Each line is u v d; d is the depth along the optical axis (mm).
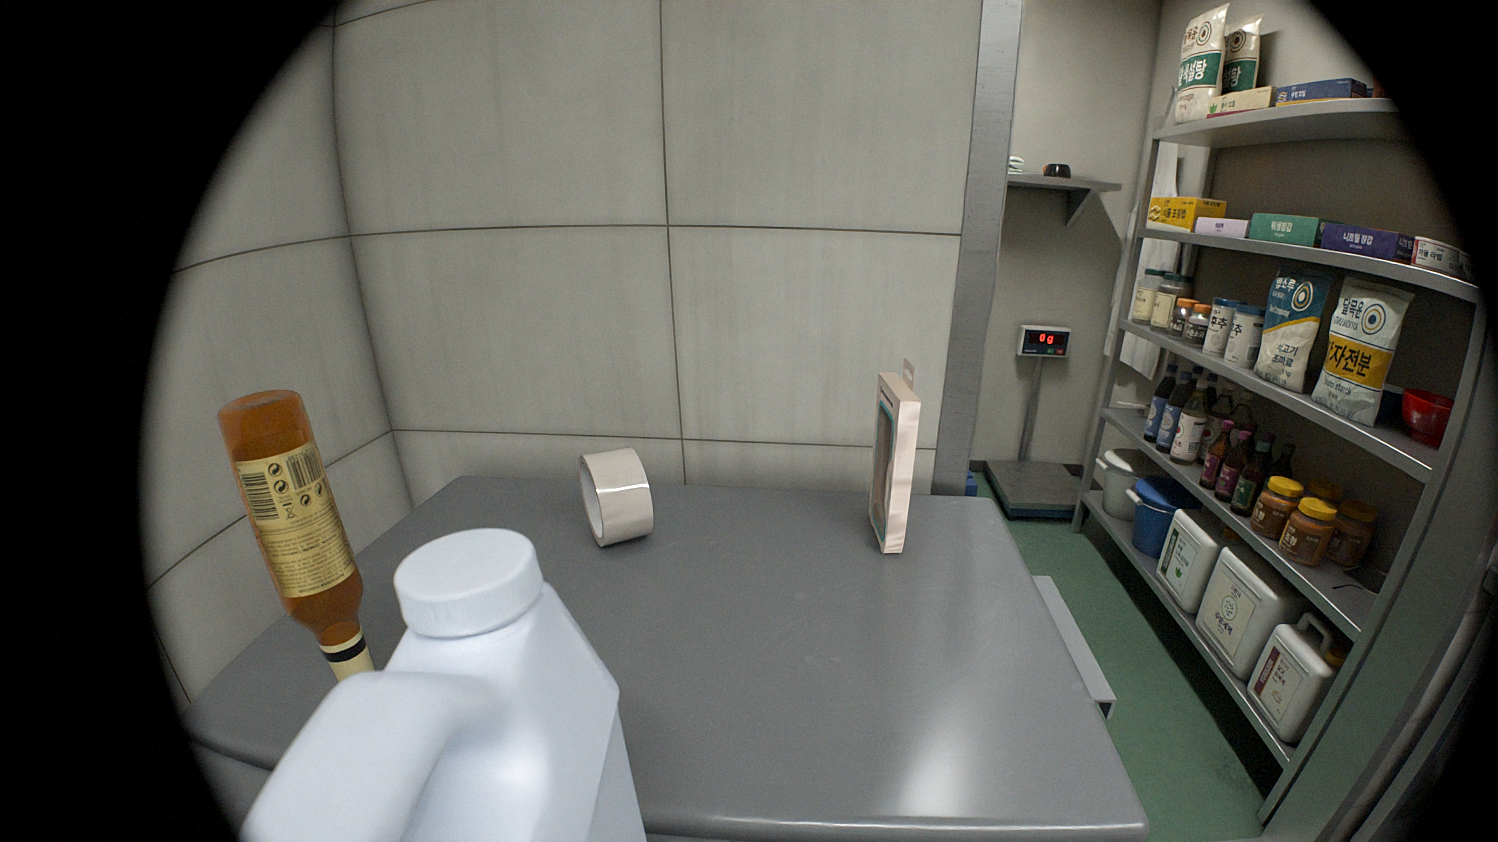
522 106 583
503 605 160
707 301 669
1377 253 1042
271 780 96
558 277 661
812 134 593
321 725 109
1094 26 2296
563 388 717
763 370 701
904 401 518
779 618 503
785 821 335
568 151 603
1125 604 2131
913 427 529
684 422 732
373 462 714
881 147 597
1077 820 335
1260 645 1415
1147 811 1348
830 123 588
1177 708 1659
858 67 565
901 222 628
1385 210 1232
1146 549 2054
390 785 104
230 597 502
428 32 547
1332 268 1443
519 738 152
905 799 349
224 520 496
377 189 618
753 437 738
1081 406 3025
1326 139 1412
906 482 554
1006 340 2895
